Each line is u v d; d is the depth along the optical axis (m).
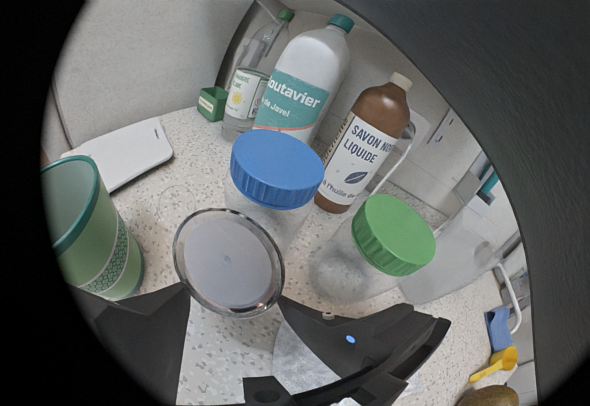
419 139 0.329
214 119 0.292
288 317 0.060
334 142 0.256
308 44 0.174
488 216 0.400
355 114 0.227
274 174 0.108
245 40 0.302
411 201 0.409
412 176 0.404
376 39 0.304
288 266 0.164
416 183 0.408
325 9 0.240
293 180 0.114
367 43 0.311
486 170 0.334
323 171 0.145
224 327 0.051
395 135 0.229
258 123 0.225
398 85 0.215
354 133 0.228
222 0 0.143
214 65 0.293
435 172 0.389
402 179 0.412
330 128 0.399
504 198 0.367
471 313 0.159
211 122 0.291
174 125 0.196
